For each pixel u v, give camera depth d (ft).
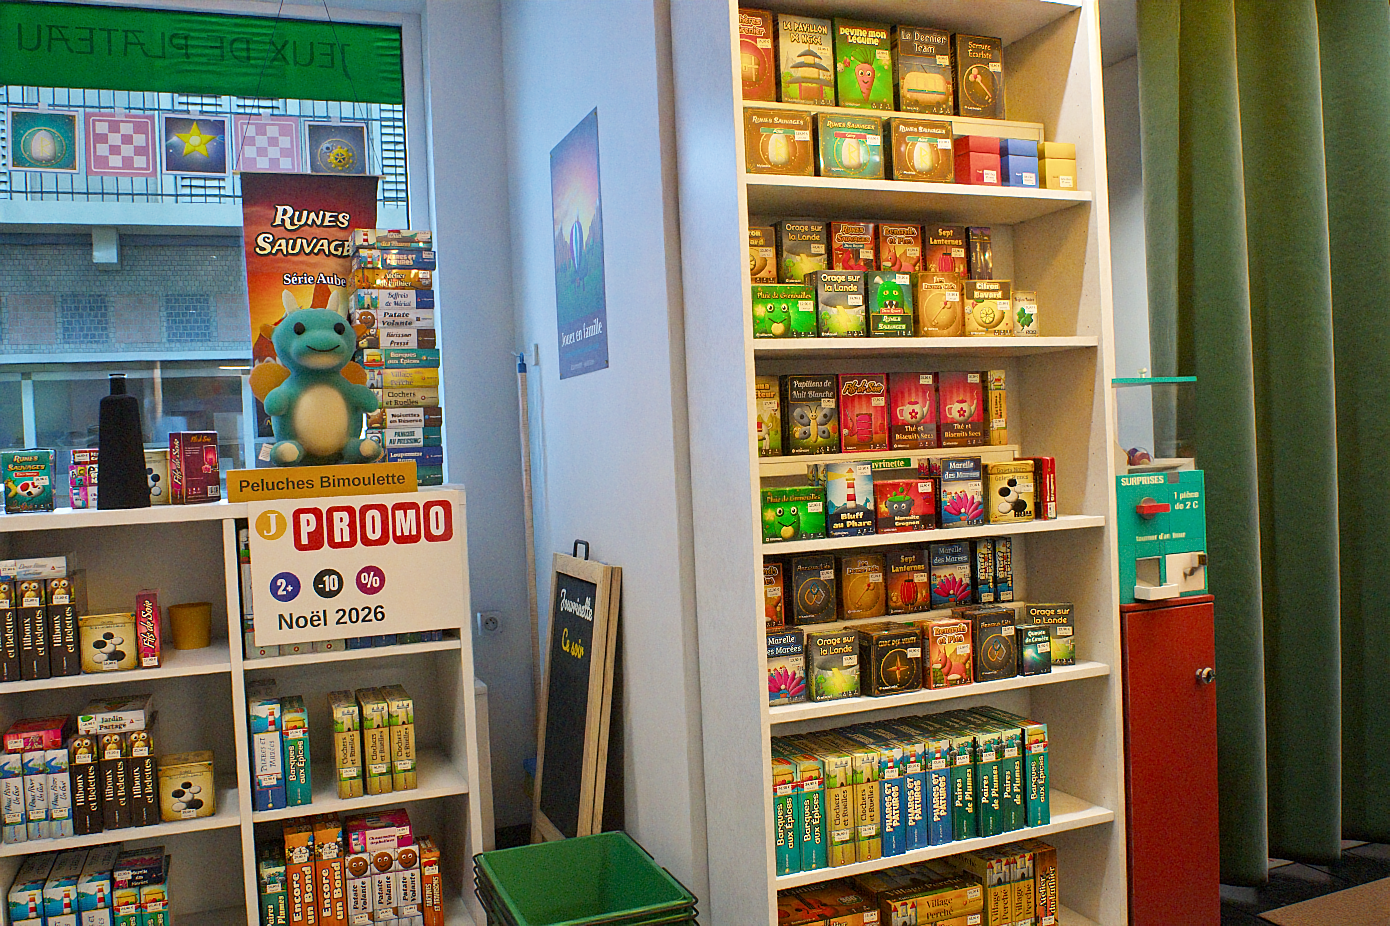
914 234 7.592
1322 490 9.104
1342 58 9.509
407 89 11.399
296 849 8.100
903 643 7.069
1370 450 9.509
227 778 8.876
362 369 9.264
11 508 7.760
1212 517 8.876
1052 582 8.131
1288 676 9.297
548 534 10.564
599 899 8.117
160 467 8.130
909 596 7.576
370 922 8.275
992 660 7.301
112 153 10.519
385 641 8.317
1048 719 8.238
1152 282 8.693
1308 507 9.148
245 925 8.659
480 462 11.298
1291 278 9.154
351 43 11.295
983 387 7.855
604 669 8.565
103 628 7.655
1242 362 8.769
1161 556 7.760
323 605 8.077
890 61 7.528
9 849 7.383
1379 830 9.567
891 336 7.030
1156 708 7.675
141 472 7.907
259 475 8.109
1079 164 7.653
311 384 8.534
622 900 8.011
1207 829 7.848
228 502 8.042
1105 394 7.550
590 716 8.528
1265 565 9.364
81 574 7.968
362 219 10.306
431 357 10.109
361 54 11.331
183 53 10.736
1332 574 9.114
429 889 8.419
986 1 7.395
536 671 10.632
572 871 8.075
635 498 8.224
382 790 8.307
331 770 8.788
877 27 7.491
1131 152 13.388
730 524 6.918
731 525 6.905
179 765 7.824
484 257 11.306
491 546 11.340
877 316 6.993
